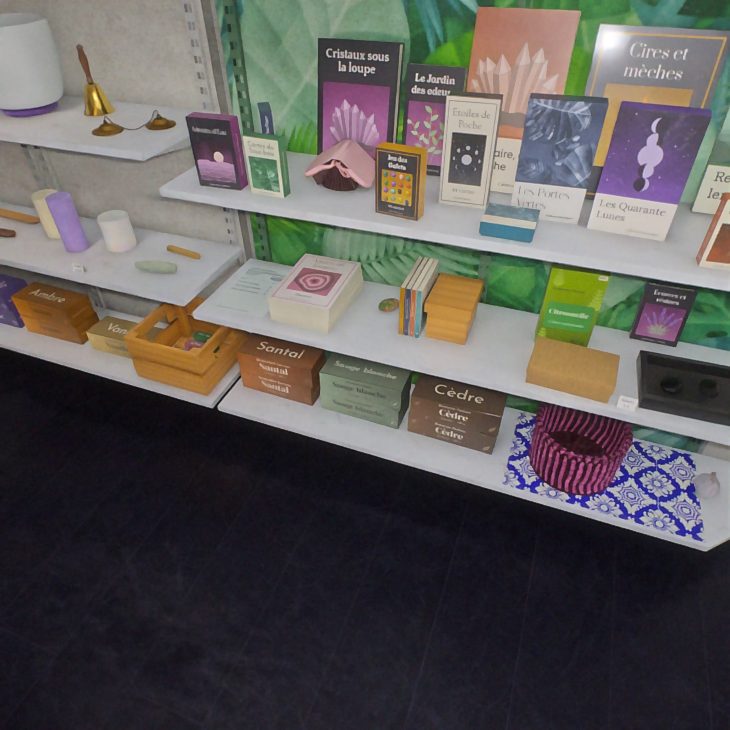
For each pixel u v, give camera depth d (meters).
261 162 1.030
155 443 1.615
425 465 1.351
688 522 1.218
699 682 1.108
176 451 1.590
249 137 1.007
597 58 0.921
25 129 1.184
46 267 1.422
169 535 1.380
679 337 1.165
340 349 1.205
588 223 0.942
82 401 1.755
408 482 1.495
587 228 0.948
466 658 1.148
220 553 1.340
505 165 1.034
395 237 1.313
